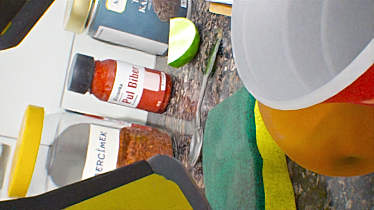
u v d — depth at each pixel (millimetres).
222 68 423
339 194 254
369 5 158
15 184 422
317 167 203
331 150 189
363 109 177
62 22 579
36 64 557
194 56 492
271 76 134
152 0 516
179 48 473
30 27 93
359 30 156
